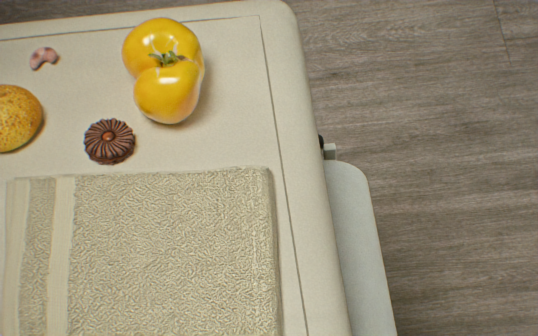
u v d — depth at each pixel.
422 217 2.411
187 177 1.535
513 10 2.664
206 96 1.612
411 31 2.638
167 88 1.538
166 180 1.532
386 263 2.361
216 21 1.677
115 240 1.491
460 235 2.390
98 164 1.559
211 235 1.494
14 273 1.470
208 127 1.588
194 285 1.461
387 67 2.592
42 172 1.553
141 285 1.462
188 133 1.583
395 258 2.366
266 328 1.433
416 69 2.588
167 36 1.567
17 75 1.630
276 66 1.639
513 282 2.338
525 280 2.340
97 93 1.614
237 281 1.462
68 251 1.485
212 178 1.533
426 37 2.630
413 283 2.339
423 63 2.596
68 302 1.451
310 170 1.564
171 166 1.558
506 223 2.402
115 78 1.626
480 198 2.431
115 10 2.674
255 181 1.532
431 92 2.559
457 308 2.313
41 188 1.528
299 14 2.664
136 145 1.573
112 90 1.616
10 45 1.657
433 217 2.410
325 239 1.517
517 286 2.334
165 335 1.427
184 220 1.503
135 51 1.569
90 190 1.525
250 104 1.607
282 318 1.453
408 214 2.414
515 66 2.590
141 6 2.679
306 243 1.505
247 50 1.651
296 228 1.515
